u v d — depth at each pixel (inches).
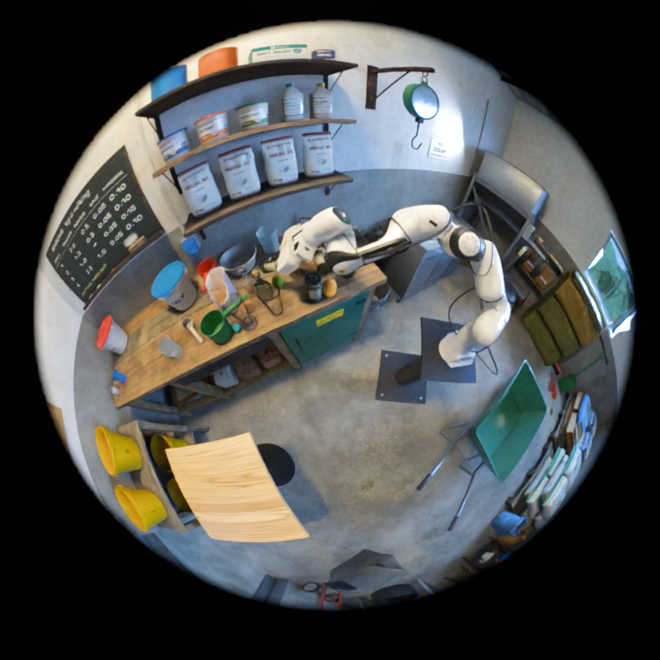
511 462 23.04
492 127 24.72
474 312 70.60
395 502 35.86
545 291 55.71
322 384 57.27
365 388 56.55
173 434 34.91
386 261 66.75
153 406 31.75
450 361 30.23
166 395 46.90
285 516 17.04
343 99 18.09
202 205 21.54
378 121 24.67
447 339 31.12
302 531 15.33
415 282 61.98
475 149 36.40
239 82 7.94
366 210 48.53
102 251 14.33
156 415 36.09
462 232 15.14
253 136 19.76
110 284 20.55
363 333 66.11
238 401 53.29
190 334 29.35
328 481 41.20
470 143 33.62
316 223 19.52
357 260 20.74
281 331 33.43
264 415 51.59
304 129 22.51
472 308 71.66
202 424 47.63
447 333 34.10
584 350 30.59
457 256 17.05
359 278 35.48
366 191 42.55
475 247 14.98
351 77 12.87
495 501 25.39
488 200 54.62
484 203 58.42
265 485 20.18
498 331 18.11
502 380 54.20
